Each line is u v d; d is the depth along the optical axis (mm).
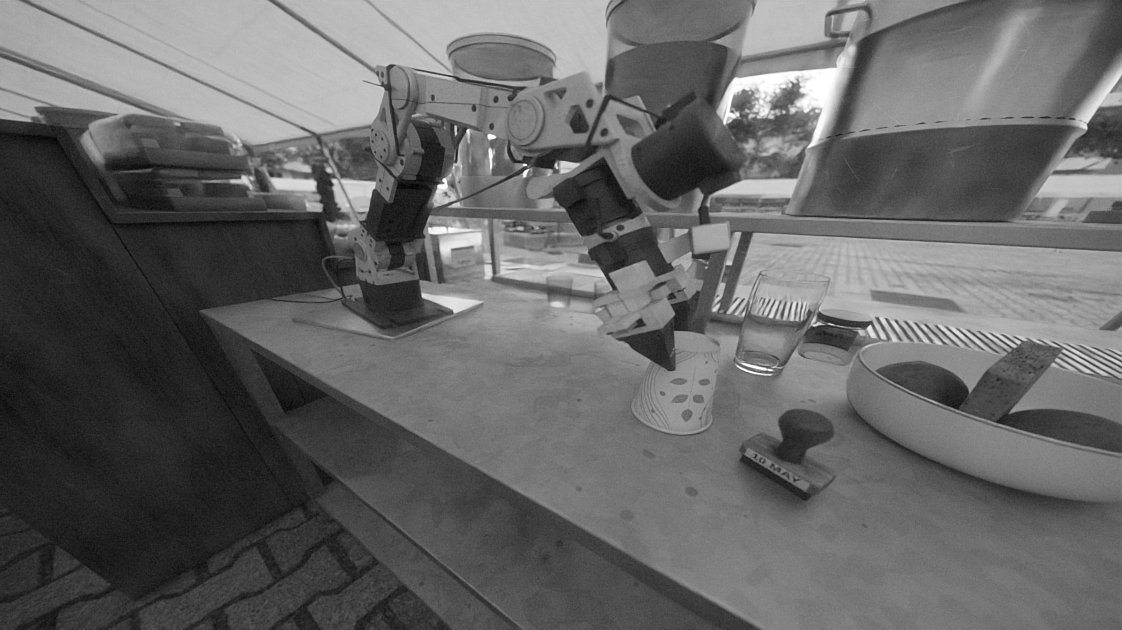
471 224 14144
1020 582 198
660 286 276
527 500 252
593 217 270
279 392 892
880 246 8669
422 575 746
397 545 810
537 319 630
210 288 720
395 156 396
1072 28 327
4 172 500
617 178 244
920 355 387
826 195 491
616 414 349
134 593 782
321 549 912
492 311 671
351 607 784
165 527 789
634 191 236
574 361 465
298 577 843
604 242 266
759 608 183
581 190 264
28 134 497
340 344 505
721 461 288
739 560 207
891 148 421
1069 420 247
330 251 867
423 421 332
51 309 570
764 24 1447
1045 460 228
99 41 2636
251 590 815
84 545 691
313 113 3222
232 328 559
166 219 629
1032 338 700
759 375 436
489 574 474
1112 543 222
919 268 5504
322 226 835
